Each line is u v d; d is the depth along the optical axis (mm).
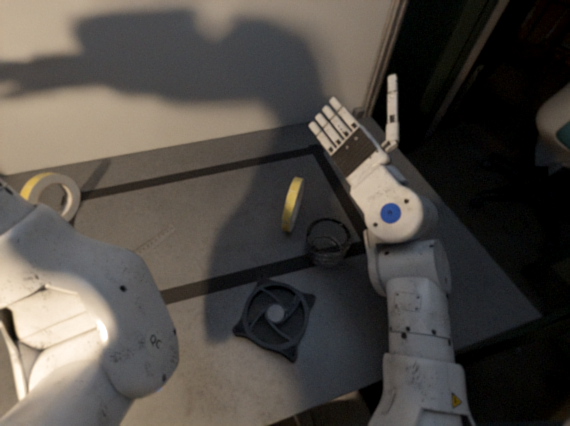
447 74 1483
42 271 233
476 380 1102
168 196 681
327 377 453
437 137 2043
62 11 505
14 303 237
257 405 429
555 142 1263
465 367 1129
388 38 707
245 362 464
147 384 255
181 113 727
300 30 656
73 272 248
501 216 1606
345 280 556
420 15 1186
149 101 678
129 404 254
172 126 748
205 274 559
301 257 586
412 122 1697
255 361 465
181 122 747
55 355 264
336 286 548
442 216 659
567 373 1123
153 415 419
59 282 239
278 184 712
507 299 539
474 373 1117
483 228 1552
